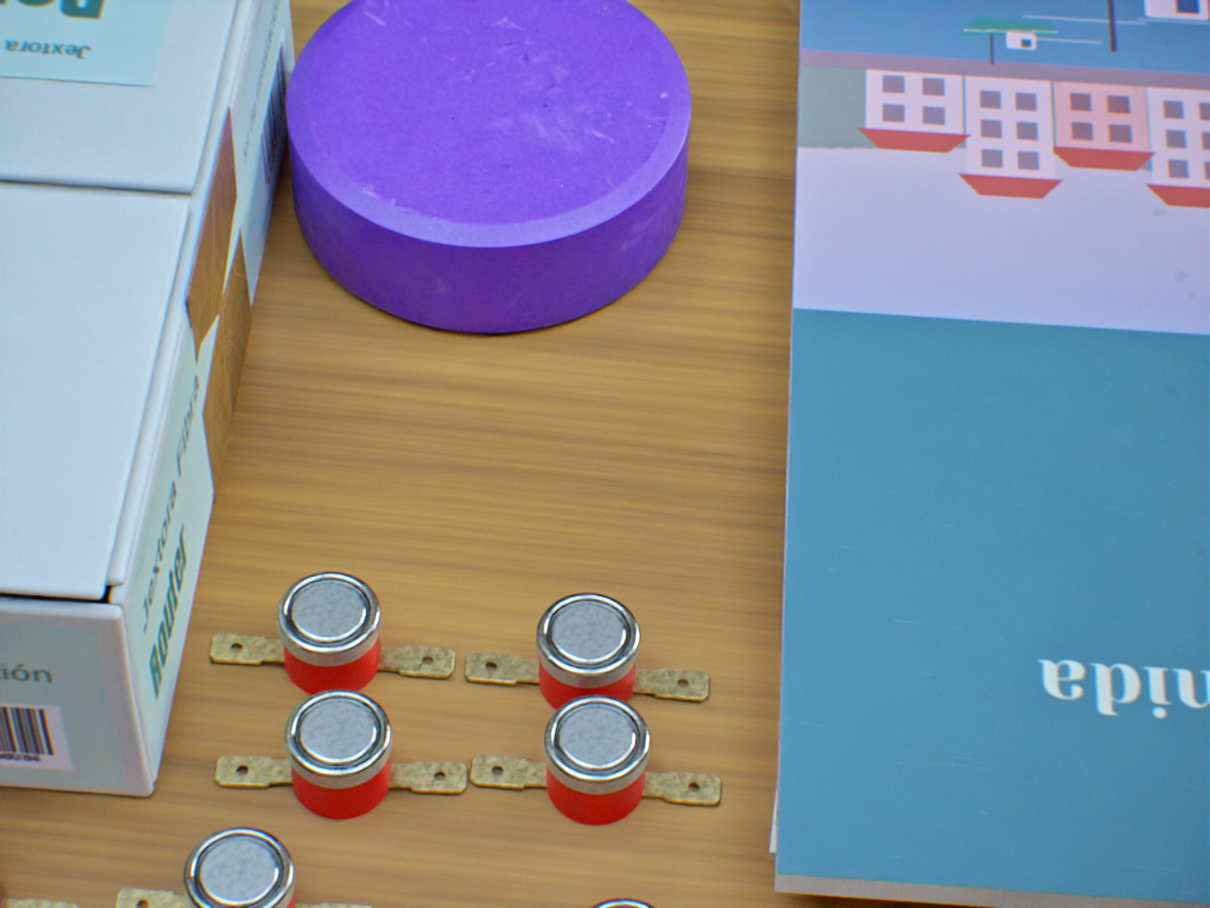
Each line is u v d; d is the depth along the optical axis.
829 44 0.656
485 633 0.579
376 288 0.622
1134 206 0.628
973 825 0.533
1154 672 0.554
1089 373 0.599
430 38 0.638
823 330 0.604
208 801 0.554
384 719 0.548
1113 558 0.571
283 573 0.587
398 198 0.609
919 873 0.526
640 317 0.629
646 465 0.605
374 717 0.549
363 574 0.587
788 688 0.550
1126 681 0.553
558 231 0.606
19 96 0.580
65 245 0.556
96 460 0.525
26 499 0.519
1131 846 0.531
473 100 0.627
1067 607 0.563
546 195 0.610
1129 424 0.591
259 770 0.556
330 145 0.618
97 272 0.552
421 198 0.609
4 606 0.512
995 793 0.537
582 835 0.551
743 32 0.683
